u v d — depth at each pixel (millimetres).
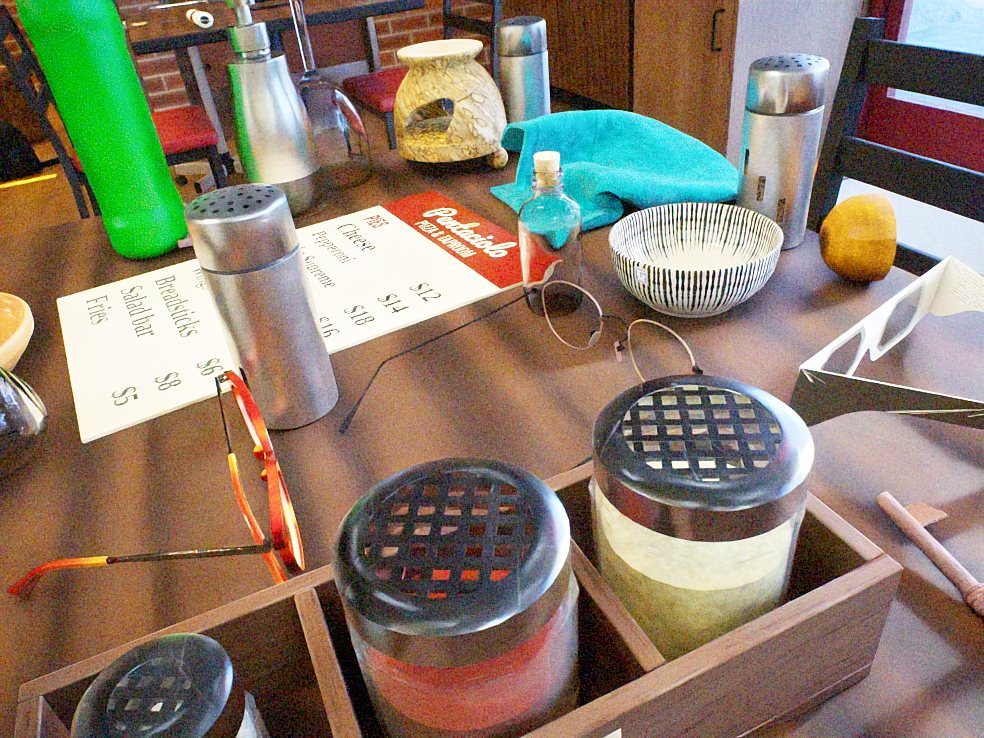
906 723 238
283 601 236
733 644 206
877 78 782
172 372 460
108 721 175
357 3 1980
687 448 215
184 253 627
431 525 199
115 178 582
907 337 420
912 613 271
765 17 2438
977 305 393
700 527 200
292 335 375
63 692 217
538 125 623
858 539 232
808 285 480
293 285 366
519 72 718
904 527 292
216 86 3686
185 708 176
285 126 621
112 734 172
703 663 202
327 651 217
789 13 2470
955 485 322
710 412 228
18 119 4075
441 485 212
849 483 329
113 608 309
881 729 237
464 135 689
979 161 2438
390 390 425
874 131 2767
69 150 3967
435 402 411
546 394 407
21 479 388
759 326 444
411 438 386
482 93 689
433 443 381
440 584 182
